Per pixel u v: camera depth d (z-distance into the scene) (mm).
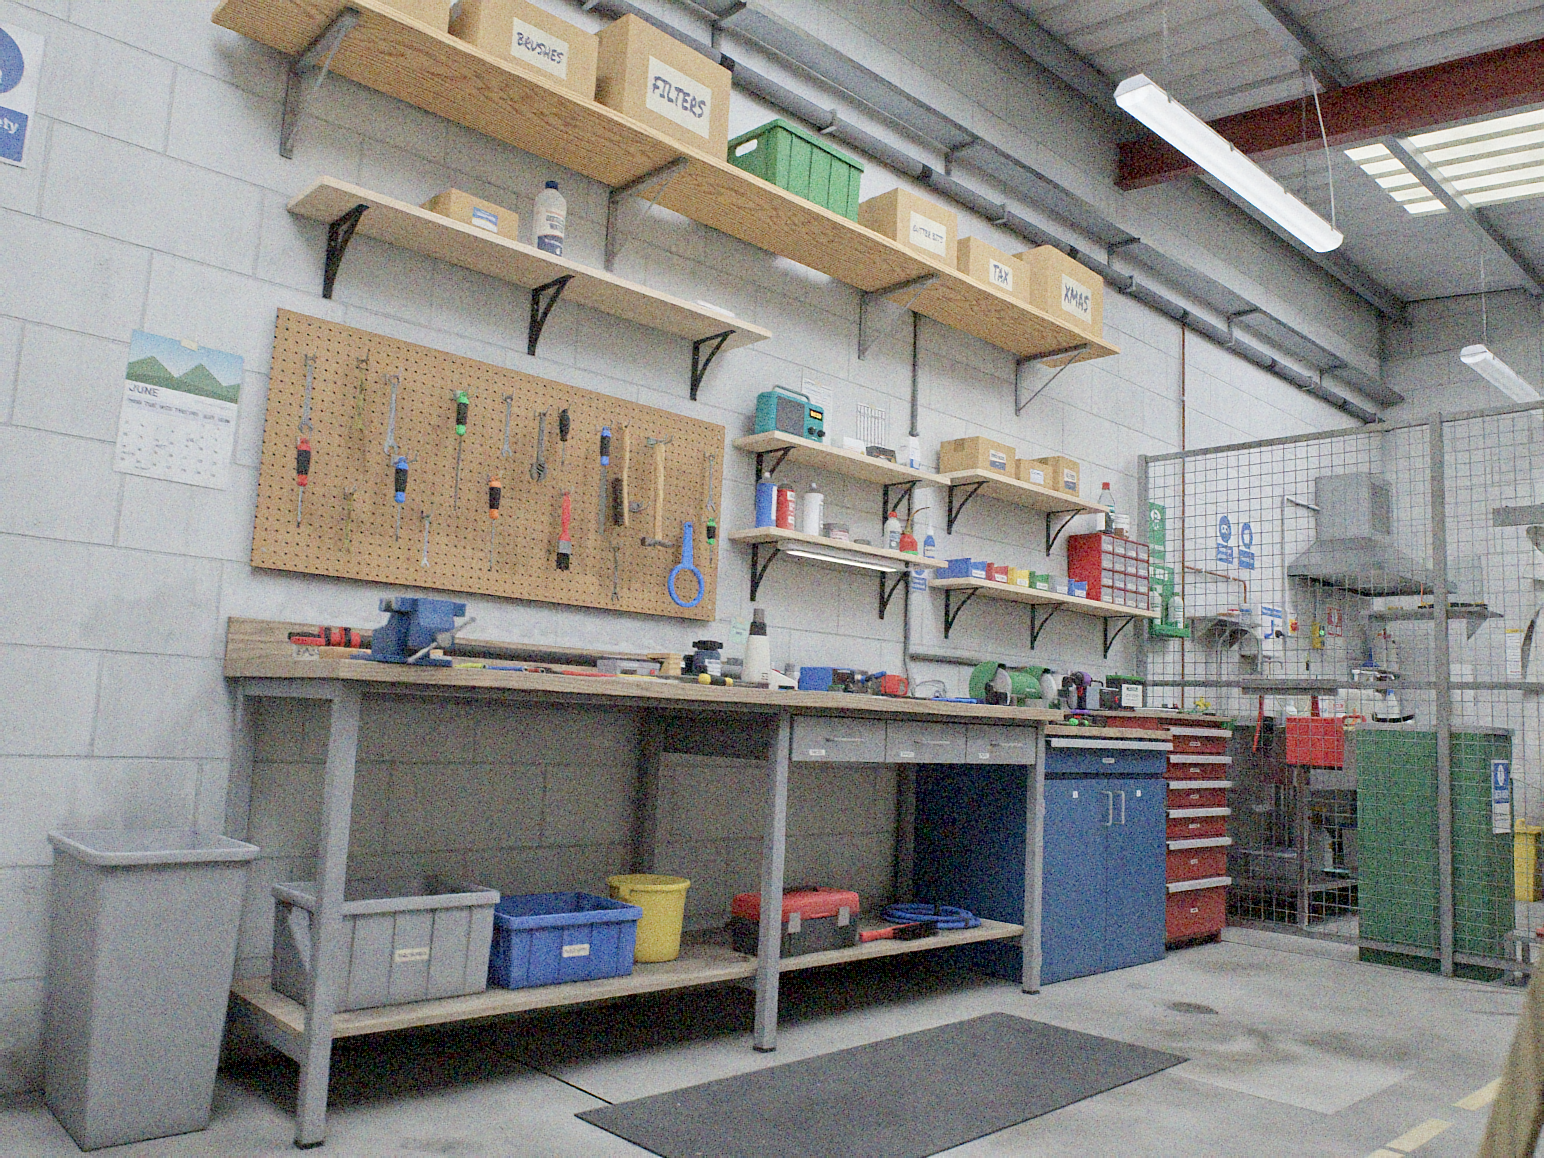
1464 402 7379
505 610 3166
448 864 3006
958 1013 3410
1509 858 4417
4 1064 2317
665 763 3504
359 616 2885
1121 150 5569
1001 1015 3383
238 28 2703
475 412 3113
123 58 2585
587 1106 2453
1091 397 5267
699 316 3443
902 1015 3357
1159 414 5684
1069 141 5278
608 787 3359
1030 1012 3459
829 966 3919
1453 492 7364
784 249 3858
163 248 2622
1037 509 4908
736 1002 3422
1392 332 7756
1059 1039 3143
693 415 3662
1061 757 3981
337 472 2845
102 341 2525
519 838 3151
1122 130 5615
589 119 3062
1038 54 4819
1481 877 4201
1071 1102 2611
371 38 2725
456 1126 2295
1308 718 4783
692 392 3658
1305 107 4922
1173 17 4720
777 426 3714
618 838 3371
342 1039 2788
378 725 2901
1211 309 6136
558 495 3276
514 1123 2329
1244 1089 2773
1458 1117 2617
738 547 3757
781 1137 2308
